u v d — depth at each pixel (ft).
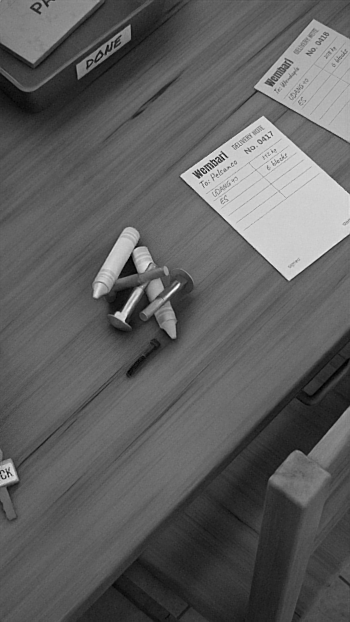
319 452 3.195
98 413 3.636
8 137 4.075
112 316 3.694
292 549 3.366
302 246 3.885
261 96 4.152
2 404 3.648
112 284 3.712
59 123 4.101
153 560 4.481
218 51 4.237
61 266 3.857
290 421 4.725
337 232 3.909
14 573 3.421
